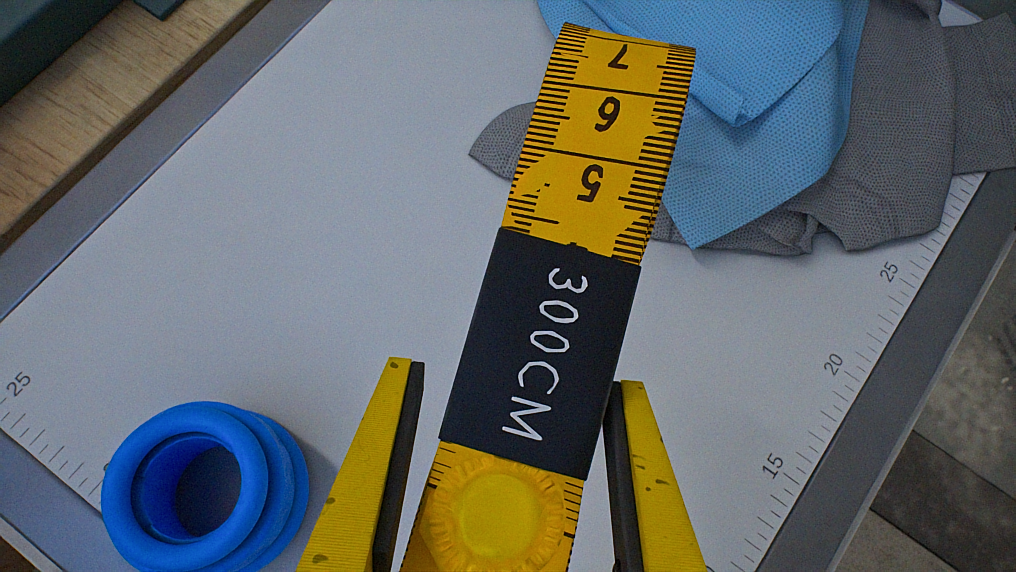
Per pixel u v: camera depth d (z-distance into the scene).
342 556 0.079
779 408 0.290
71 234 0.296
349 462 0.090
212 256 0.297
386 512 0.087
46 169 0.357
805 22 0.292
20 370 0.279
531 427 0.099
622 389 0.107
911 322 0.304
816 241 0.313
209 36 0.386
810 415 0.290
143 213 0.301
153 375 0.281
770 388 0.292
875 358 0.299
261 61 0.325
